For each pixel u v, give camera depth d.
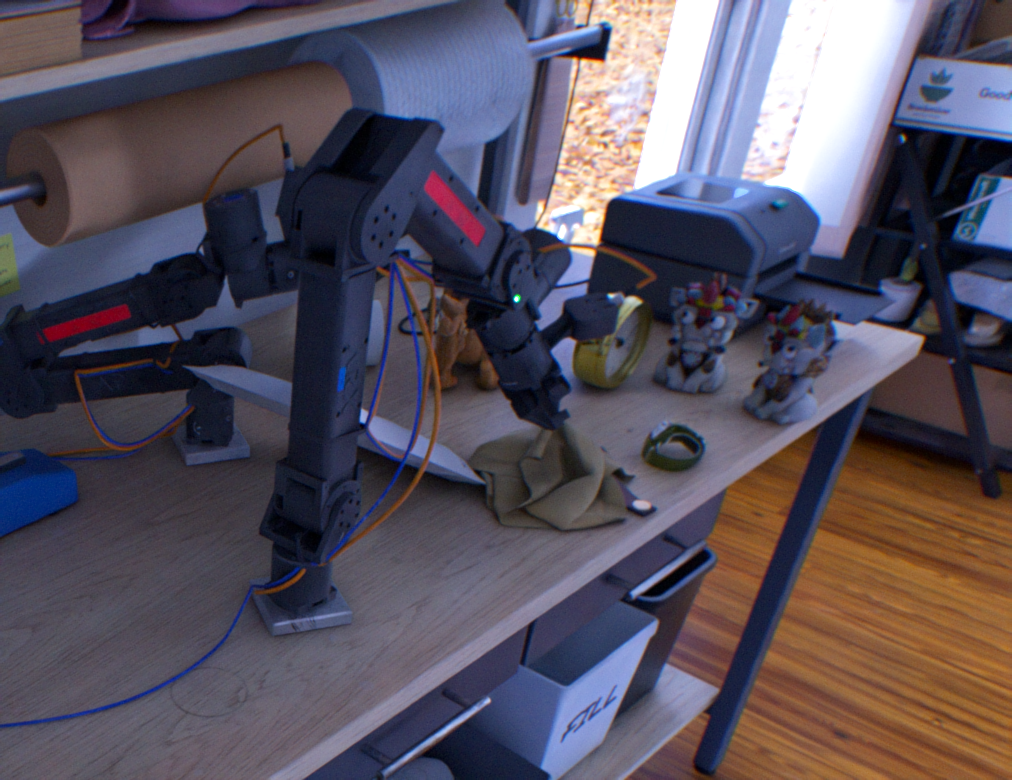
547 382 1.160
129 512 1.281
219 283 1.282
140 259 1.560
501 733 1.788
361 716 0.978
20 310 1.364
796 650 2.380
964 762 2.090
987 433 2.890
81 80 0.977
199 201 1.292
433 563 1.163
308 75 1.317
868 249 2.847
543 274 1.095
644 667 1.915
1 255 1.408
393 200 0.854
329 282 0.895
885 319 2.943
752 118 2.490
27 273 1.448
